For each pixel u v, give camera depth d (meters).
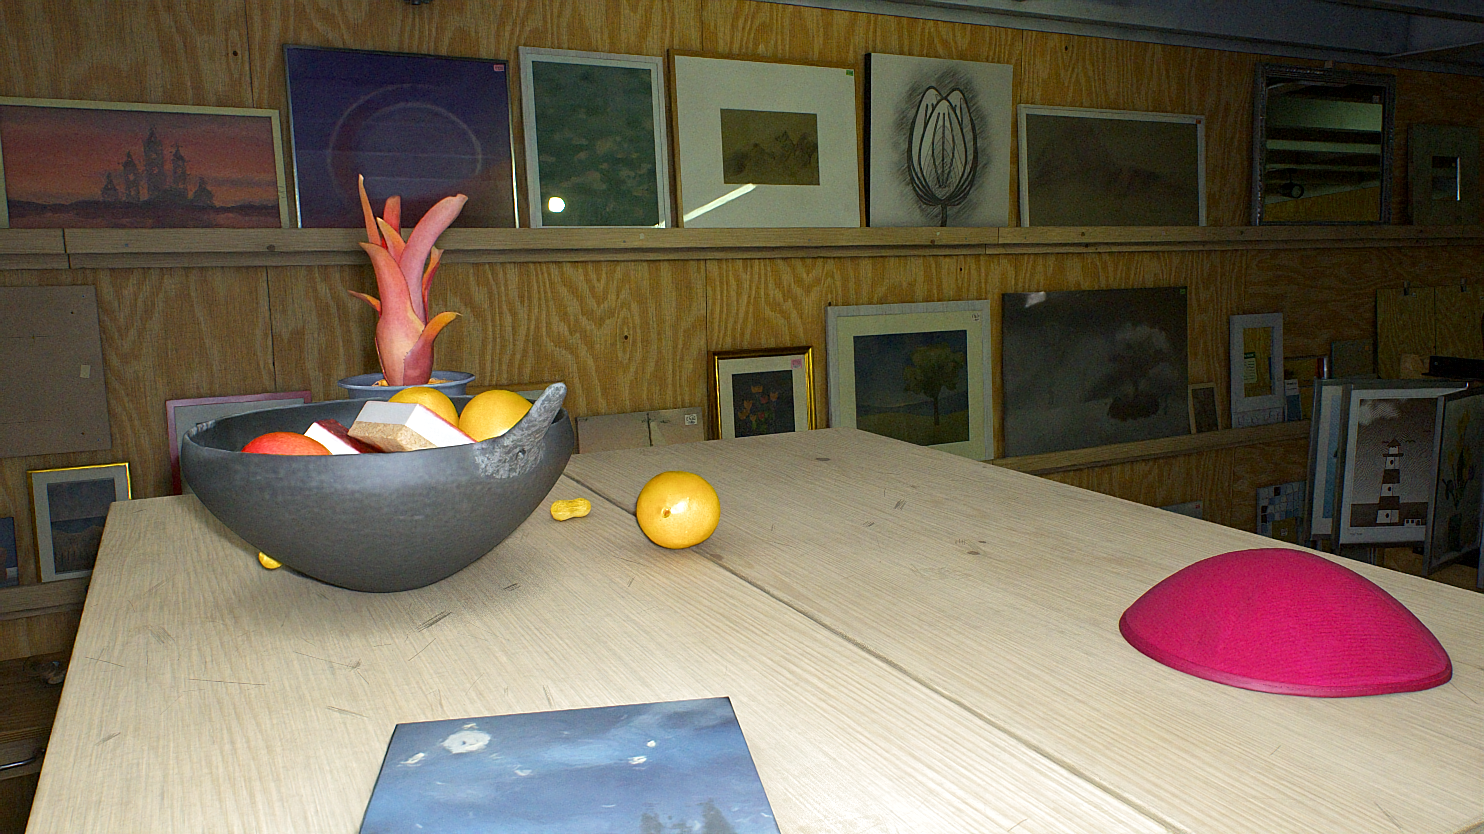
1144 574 0.734
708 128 3.165
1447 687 0.546
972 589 0.706
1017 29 3.675
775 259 3.359
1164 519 0.878
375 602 0.692
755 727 0.507
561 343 3.072
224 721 0.521
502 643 0.618
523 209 2.970
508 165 2.910
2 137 2.392
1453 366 2.915
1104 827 0.419
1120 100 3.935
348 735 0.504
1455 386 2.850
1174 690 0.545
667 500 0.770
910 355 3.625
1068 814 0.428
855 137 3.402
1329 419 2.939
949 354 3.701
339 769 0.471
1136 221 3.994
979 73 3.564
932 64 3.473
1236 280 4.355
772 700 0.537
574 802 0.405
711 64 3.159
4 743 2.101
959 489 0.991
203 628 0.648
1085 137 3.860
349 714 0.527
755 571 0.749
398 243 0.938
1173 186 4.075
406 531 0.628
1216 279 4.300
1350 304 4.715
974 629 0.633
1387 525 2.904
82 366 2.521
